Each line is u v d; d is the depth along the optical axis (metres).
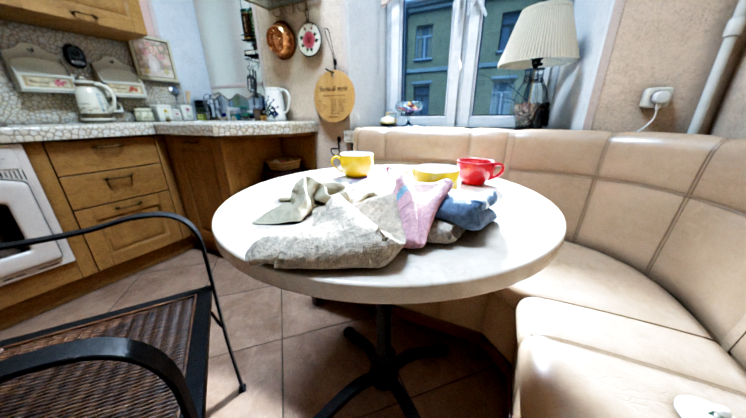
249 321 1.245
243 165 1.554
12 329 1.212
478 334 0.951
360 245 0.325
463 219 0.389
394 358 0.861
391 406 0.876
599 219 0.960
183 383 0.350
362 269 0.342
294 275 0.334
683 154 0.760
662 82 0.938
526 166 1.082
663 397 0.455
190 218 1.797
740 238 0.599
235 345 1.115
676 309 0.667
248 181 1.601
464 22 1.466
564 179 1.023
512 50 1.125
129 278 1.586
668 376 0.496
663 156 0.804
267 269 0.349
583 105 1.084
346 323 1.226
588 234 0.992
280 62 1.615
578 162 0.986
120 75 1.801
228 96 2.322
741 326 0.556
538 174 1.069
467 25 1.465
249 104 2.336
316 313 1.291
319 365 1.022
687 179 0.748
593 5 1.069
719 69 0.843
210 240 1.774
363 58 1.528
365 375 0.879
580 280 0.774
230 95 2.308
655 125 0.981
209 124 1.329
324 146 1.670
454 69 1.543
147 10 1.928
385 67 1.724
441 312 1.000
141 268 1.665
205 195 1.632
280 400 0.898
